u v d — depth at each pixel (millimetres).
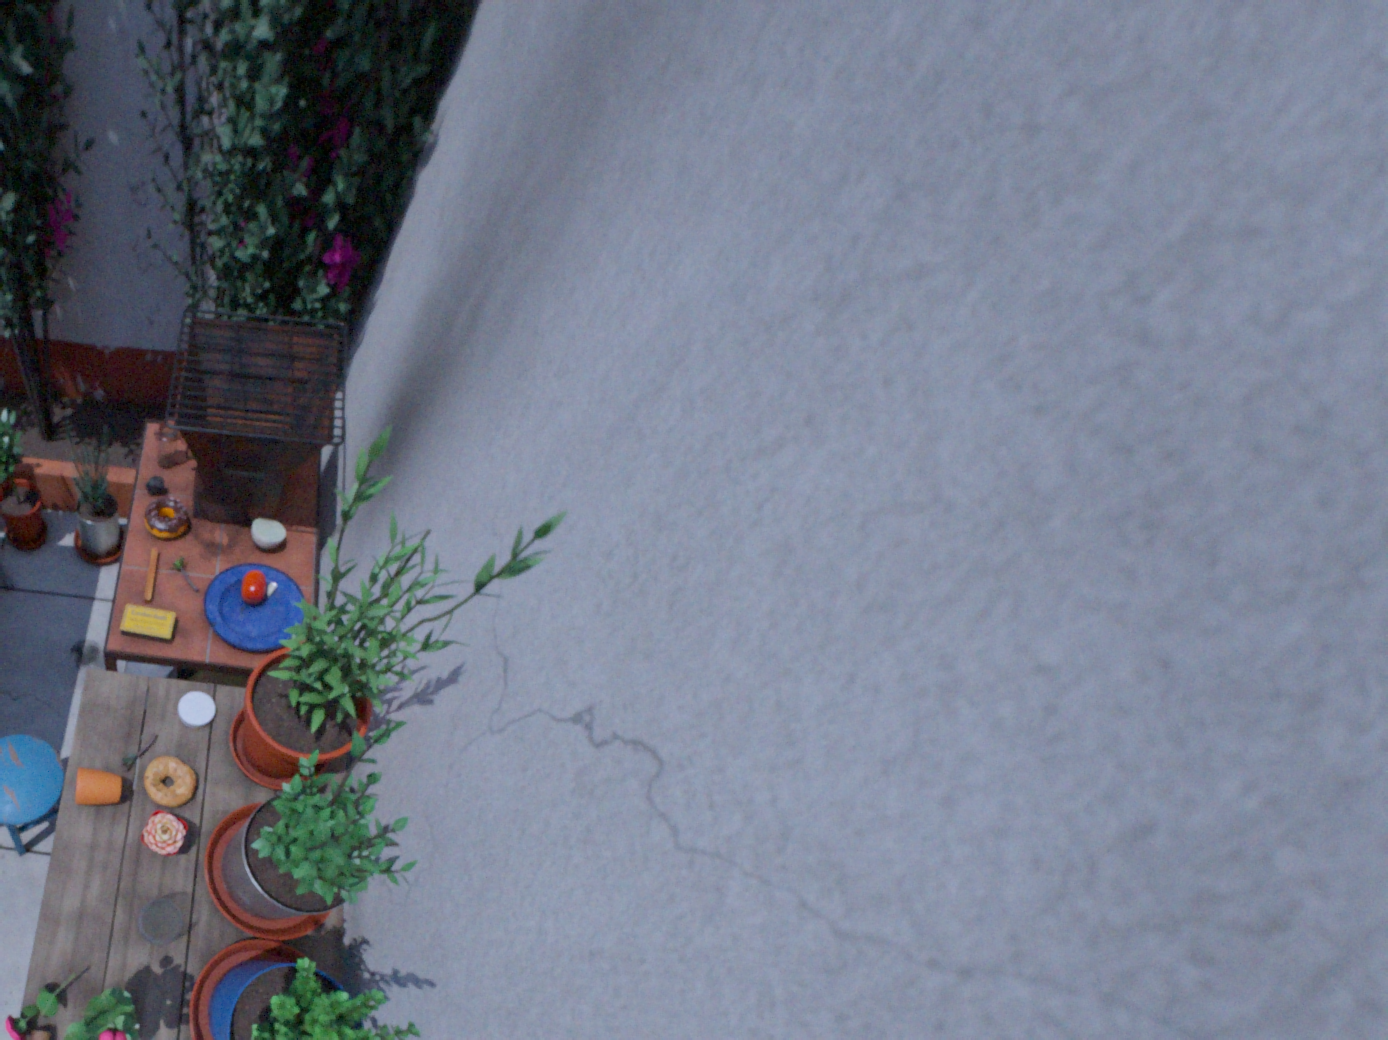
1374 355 137
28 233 1222
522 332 526
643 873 321
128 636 1041
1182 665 158
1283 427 148
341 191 899
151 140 1287
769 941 252
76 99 1241
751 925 260
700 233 340
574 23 508
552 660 423
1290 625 143
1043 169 198
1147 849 159
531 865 416
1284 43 155
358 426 1056
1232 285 158
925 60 237
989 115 215
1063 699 178
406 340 850
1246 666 148
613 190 425
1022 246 201
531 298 518
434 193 813
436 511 663
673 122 374
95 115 1261
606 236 426
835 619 243
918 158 235
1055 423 187
